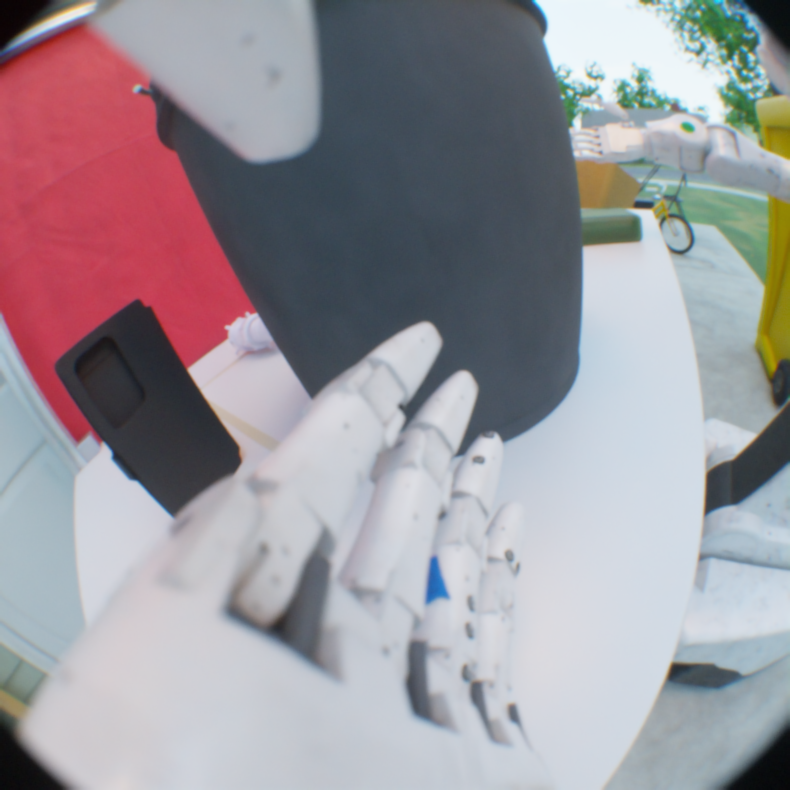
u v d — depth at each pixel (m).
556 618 0.115
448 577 0.059
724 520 0.324
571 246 0.162
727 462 0.391
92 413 0.153
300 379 0.234
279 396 0.363
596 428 0.195
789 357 0.662
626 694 0.070
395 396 0.071
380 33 0.075
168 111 0.106
